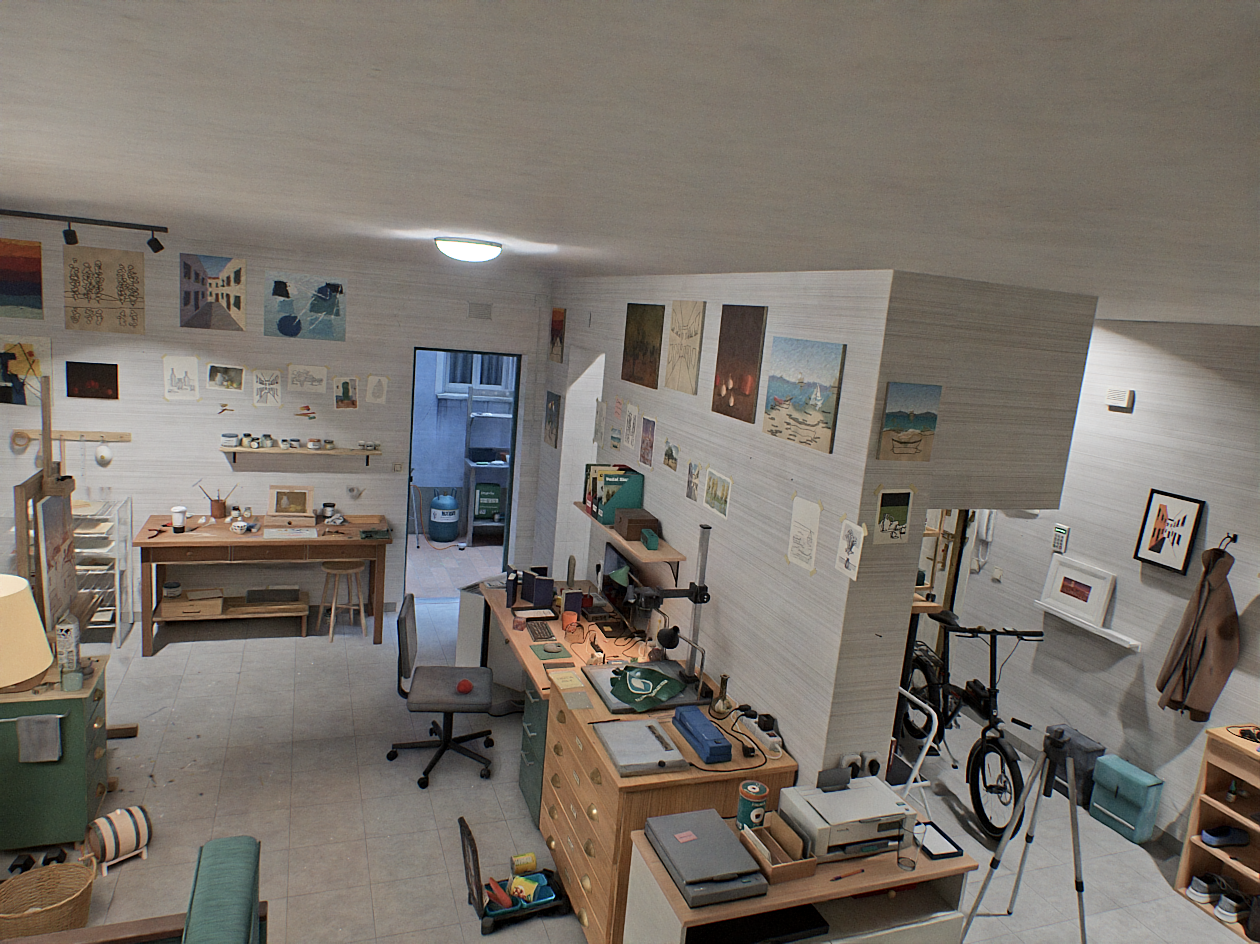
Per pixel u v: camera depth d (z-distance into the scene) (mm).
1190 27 578
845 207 1545
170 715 4905
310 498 6201
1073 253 1914
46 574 3892
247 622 6332
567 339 6323
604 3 637
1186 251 1703
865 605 3065
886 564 3062
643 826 3080
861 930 2794
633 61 776
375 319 6328
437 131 1193
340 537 5932
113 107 1244
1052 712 5223
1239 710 4186
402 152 1401
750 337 3679
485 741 4866
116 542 5569
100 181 2377
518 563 7120
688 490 4281
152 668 5461
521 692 5614
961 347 2990
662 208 1805
